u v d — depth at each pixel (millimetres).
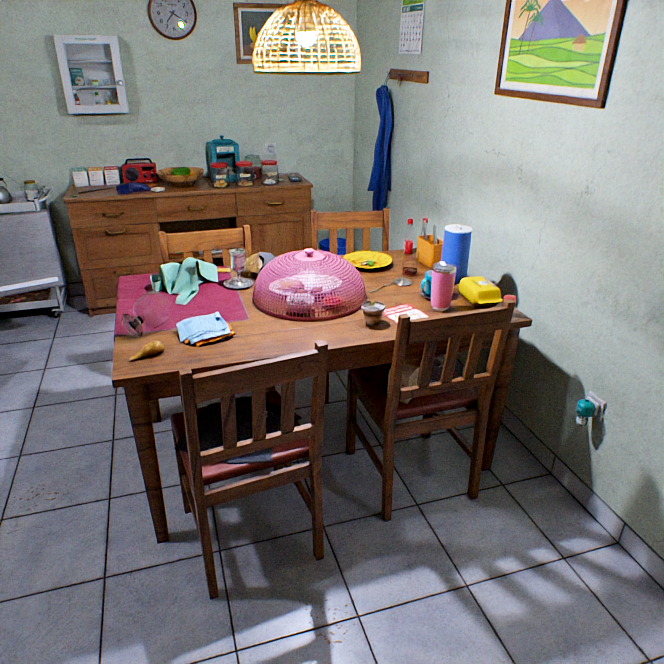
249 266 2422
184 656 1689
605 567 1990
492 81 2466
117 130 3730
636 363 1894
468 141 2714
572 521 2184
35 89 3493
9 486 2337
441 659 1686
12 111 3508
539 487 2353
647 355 1846
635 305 1866
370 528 2145
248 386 1536
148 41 3560
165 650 1706
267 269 2170
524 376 2523
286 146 4108
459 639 1744
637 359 1888
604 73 1842
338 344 1902
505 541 2093
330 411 2836
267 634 1754
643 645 1730
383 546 2068
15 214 2938
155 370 1741
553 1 2035
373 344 1920
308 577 1944
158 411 2714
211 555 1794
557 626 1786
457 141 2812
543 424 2434
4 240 2959
